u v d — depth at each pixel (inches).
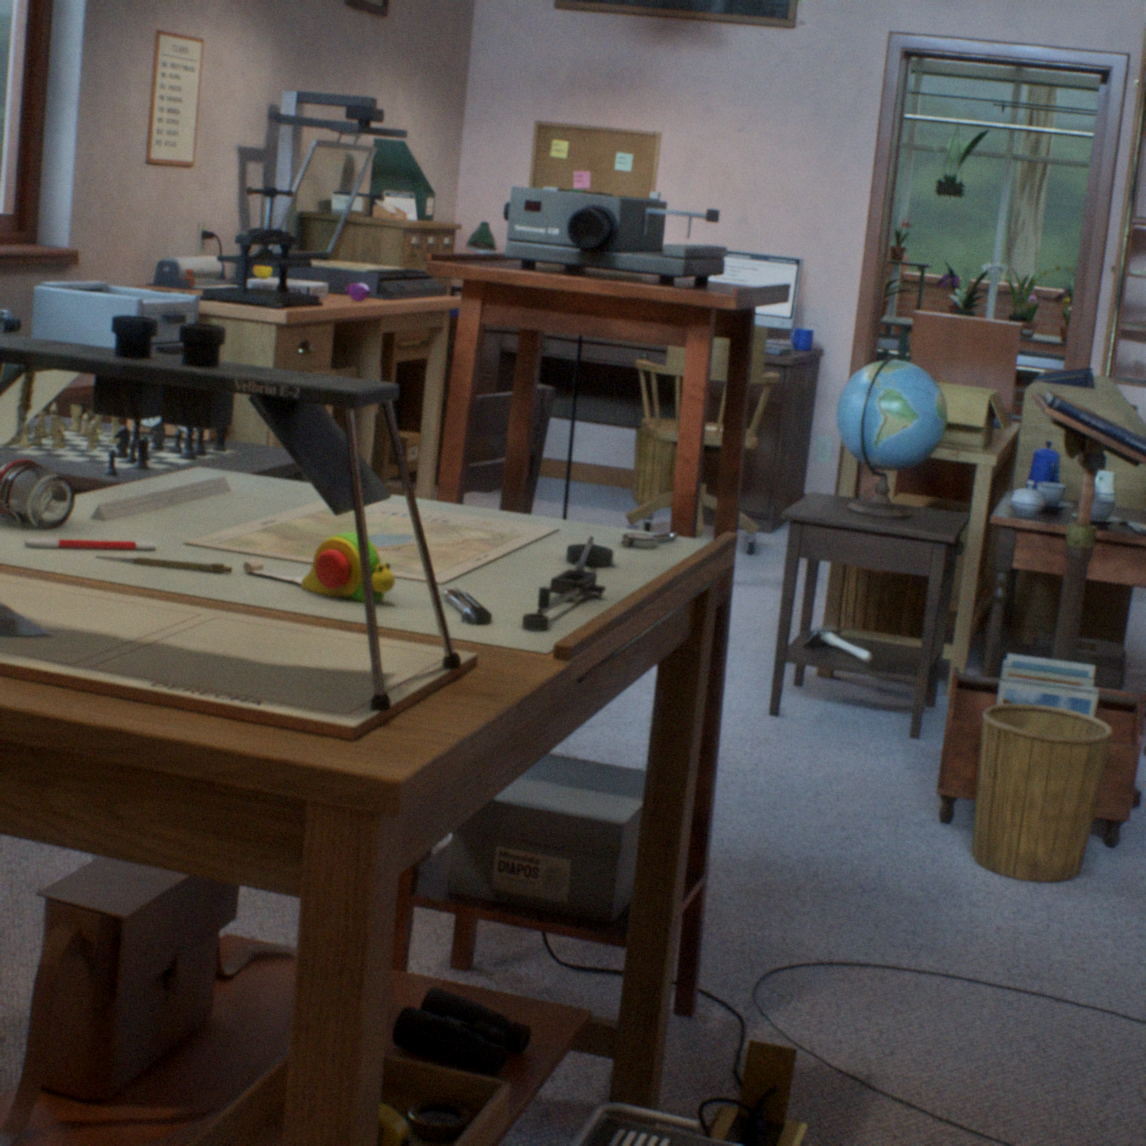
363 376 271.87
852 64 345.34
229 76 272.74
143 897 92.01
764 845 169.34
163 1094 93.74
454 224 316.56
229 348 239.55
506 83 362.57
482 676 71.57
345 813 59.44
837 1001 136.87
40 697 62.96
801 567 303.76
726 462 124.73
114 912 89.77
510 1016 107.14
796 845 170.17
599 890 118.98
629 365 333.85
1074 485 234.64
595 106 358.75
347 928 59.98
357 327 271.08
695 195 356.21
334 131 293.31
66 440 165.33
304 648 71.00
